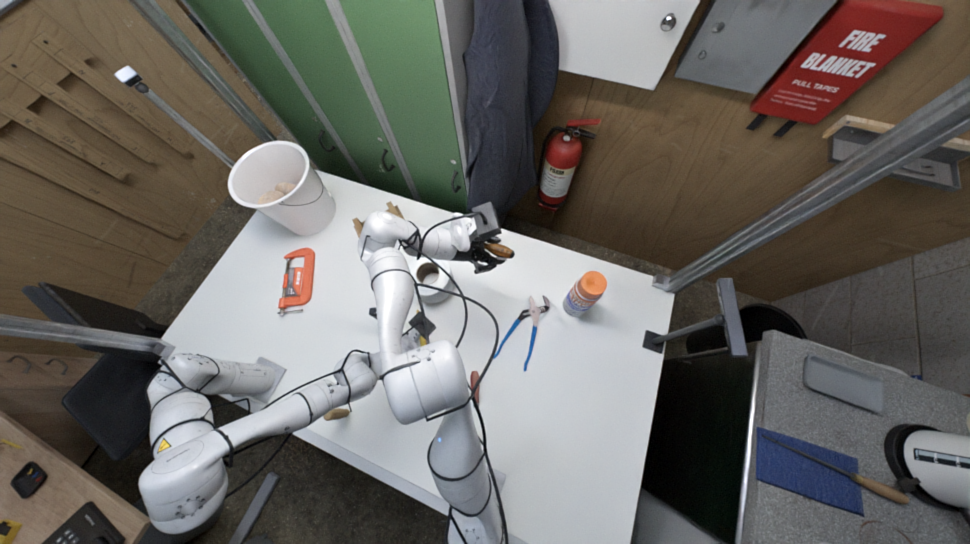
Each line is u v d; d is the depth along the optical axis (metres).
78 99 1.543
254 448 1.696
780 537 0.734
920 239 1.123
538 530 0.854
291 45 0.904
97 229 1.768
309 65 0.949
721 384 1.042
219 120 2.146
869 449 0.788
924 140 0.436
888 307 1.207
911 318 1.122
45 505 1.000
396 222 0.607
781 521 0.745
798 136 0.987
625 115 1.158
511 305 1.098
